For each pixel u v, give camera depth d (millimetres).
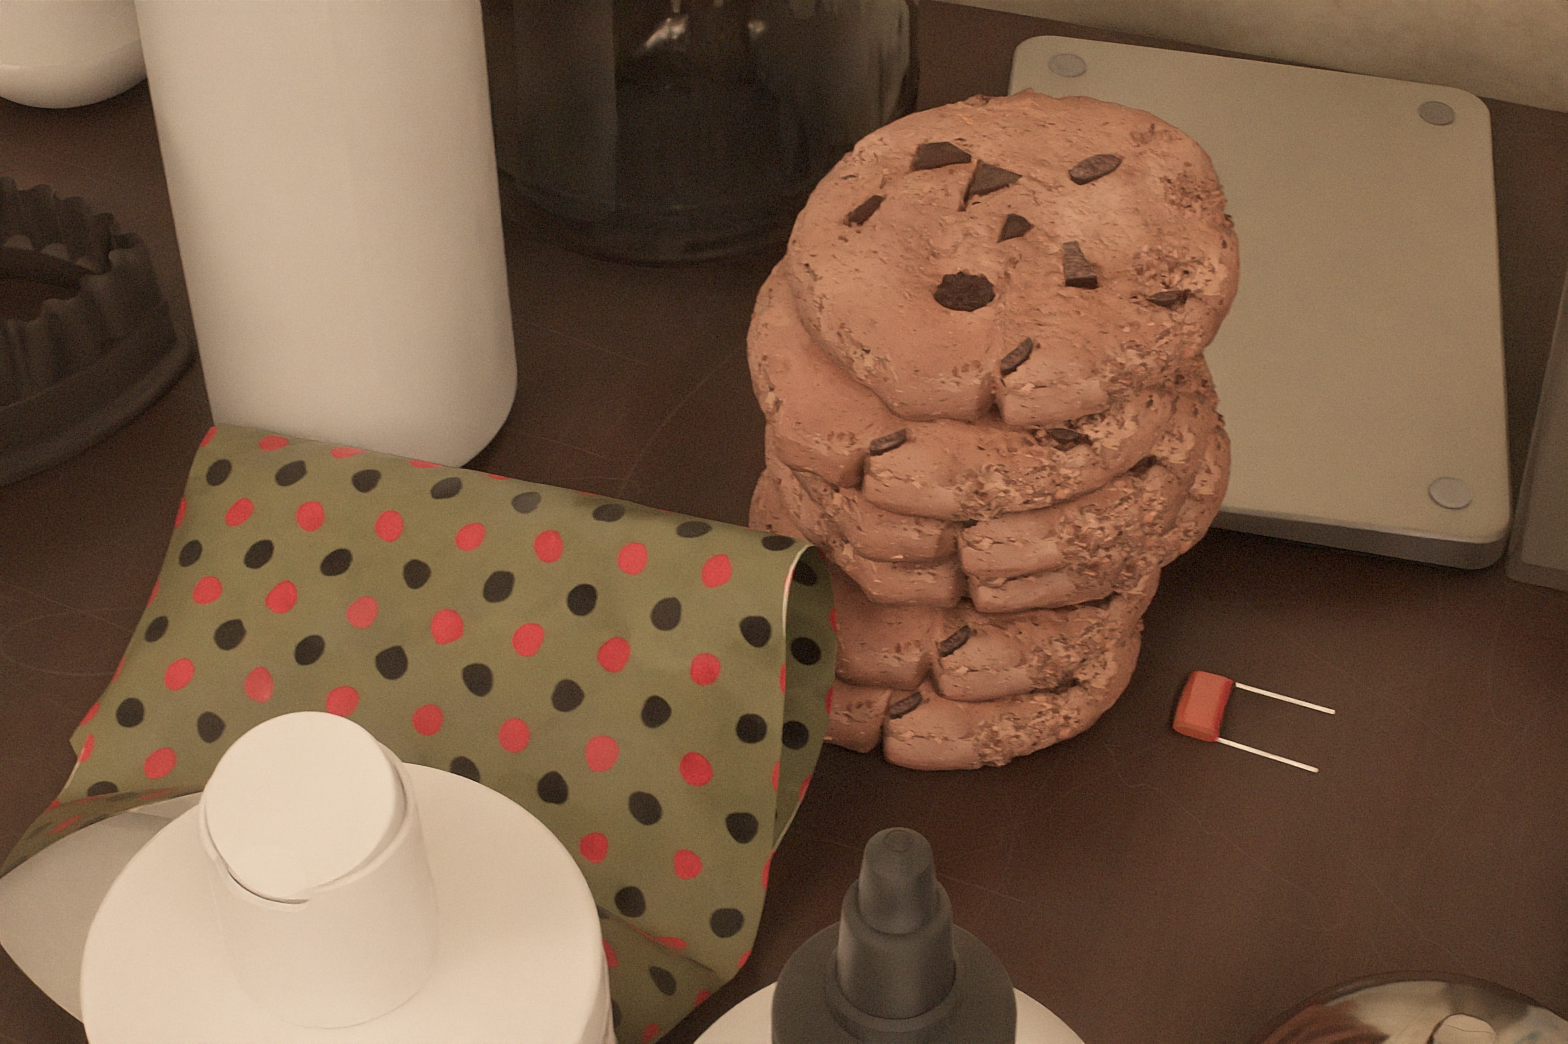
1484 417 616
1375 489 599
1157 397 518
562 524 554
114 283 622
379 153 555
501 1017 380
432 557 561
